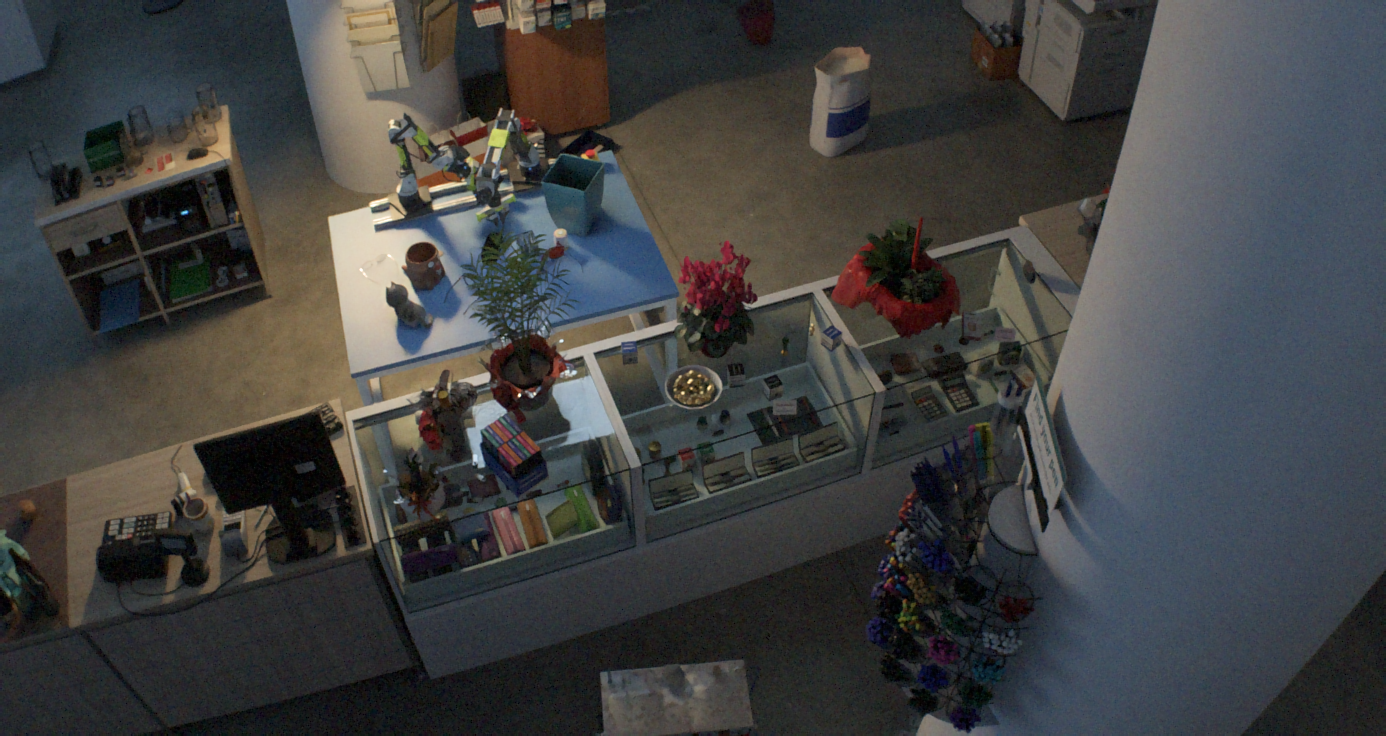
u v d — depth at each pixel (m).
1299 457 1.533
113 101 7.218
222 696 3.880
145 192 4.988
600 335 5.502
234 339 5.531
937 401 4.457
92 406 5.221
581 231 4.602
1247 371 1.520
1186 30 1.437
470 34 7.504
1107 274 1.837
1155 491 1.807
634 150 6.519
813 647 4.316
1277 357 1.462
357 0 5.271
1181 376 1.649
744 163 6.418
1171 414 1.702
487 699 4.175
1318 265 1.329
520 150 4.704
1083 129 6.674
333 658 3.940
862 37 7.385
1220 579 1.796
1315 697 3.965
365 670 4.069
